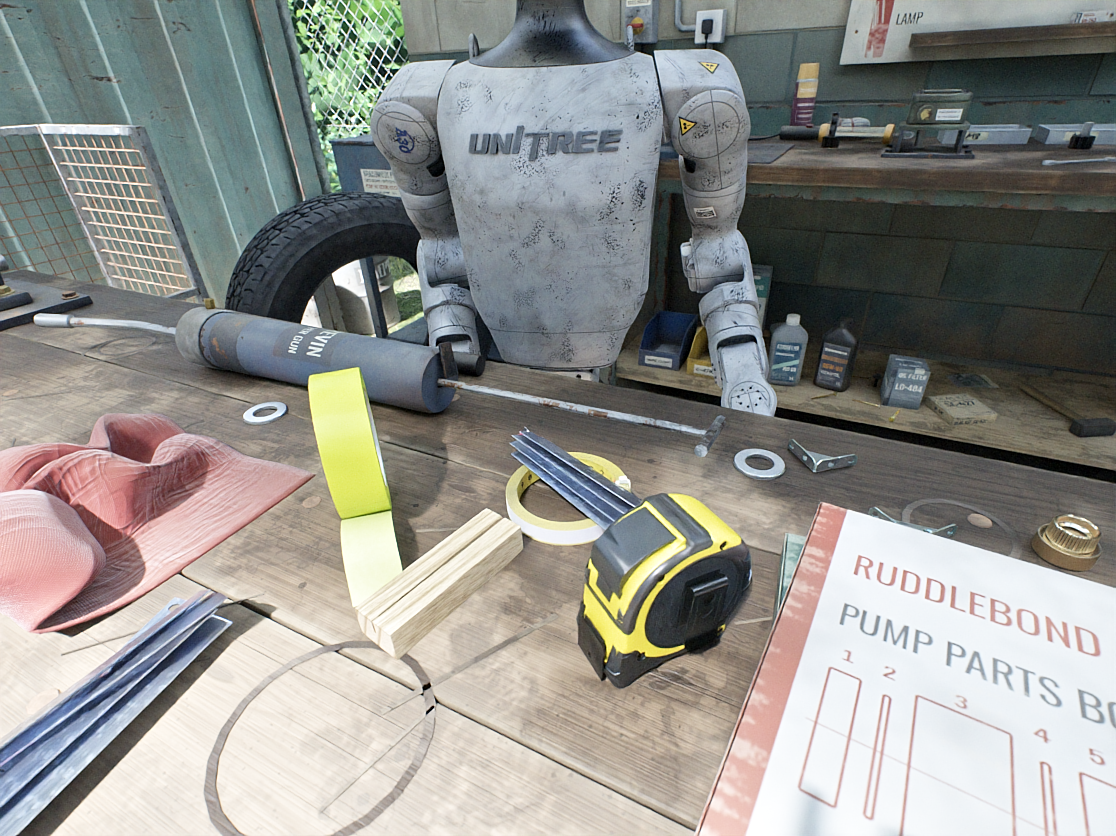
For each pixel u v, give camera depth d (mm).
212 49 2514
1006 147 1531
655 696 277
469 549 339
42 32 2007
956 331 2047
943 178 1296
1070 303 1865
